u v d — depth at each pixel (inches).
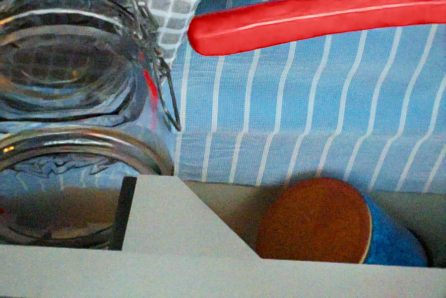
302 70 28.04
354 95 29.10
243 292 2.96
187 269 3.06
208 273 3.04
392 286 3.03
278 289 2.98
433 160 31.95
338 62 27.56
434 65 28.07
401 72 28.29
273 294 2.96
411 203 34.03
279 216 31.81
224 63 27.69
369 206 30.44
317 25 23.72
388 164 32.05
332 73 28.25
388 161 31.92
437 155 31.74
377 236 30.14
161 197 5.39
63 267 3.04
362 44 27.13
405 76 28.51
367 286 3.02
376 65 27.81
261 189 33.13
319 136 30.53
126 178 5.66
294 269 3.09
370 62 27.65
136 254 3.13
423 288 3.03
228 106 29.01
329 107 29.26
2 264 3.03
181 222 5.09
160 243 4.84
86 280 2.98
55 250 3.12
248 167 31.99
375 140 30.89
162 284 2.98
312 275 3.06
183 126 29.11
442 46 27.45
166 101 28.85
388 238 30.67
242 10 23.74
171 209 5.24
